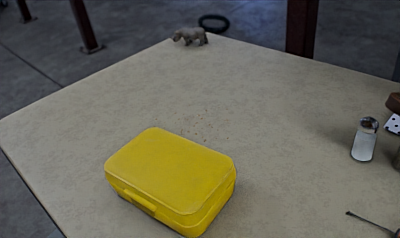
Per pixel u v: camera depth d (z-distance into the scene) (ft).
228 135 2.223
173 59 3.315
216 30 9.887
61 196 1.936
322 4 11.097
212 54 3.308
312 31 4.411
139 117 2.525
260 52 3.218
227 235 1.600
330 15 10.198
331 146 2.025
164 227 1.678
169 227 1.675
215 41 3.569
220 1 12.670
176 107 2.582
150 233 1.659
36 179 2.080
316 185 1.790
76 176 2.063
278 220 1.637
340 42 8.571
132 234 1.666
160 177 1.639
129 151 1.832
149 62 3.319
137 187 1.625
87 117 2.607
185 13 11.970
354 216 1.603
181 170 1.662
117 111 2.630
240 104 2.514
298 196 1.743
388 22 9.313
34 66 9.564
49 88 8.299
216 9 11.941
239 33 9.857
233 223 1.651
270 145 2.094
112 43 10.341
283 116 2.329
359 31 9.004
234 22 10.657
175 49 3.514
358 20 9.643
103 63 9.176
